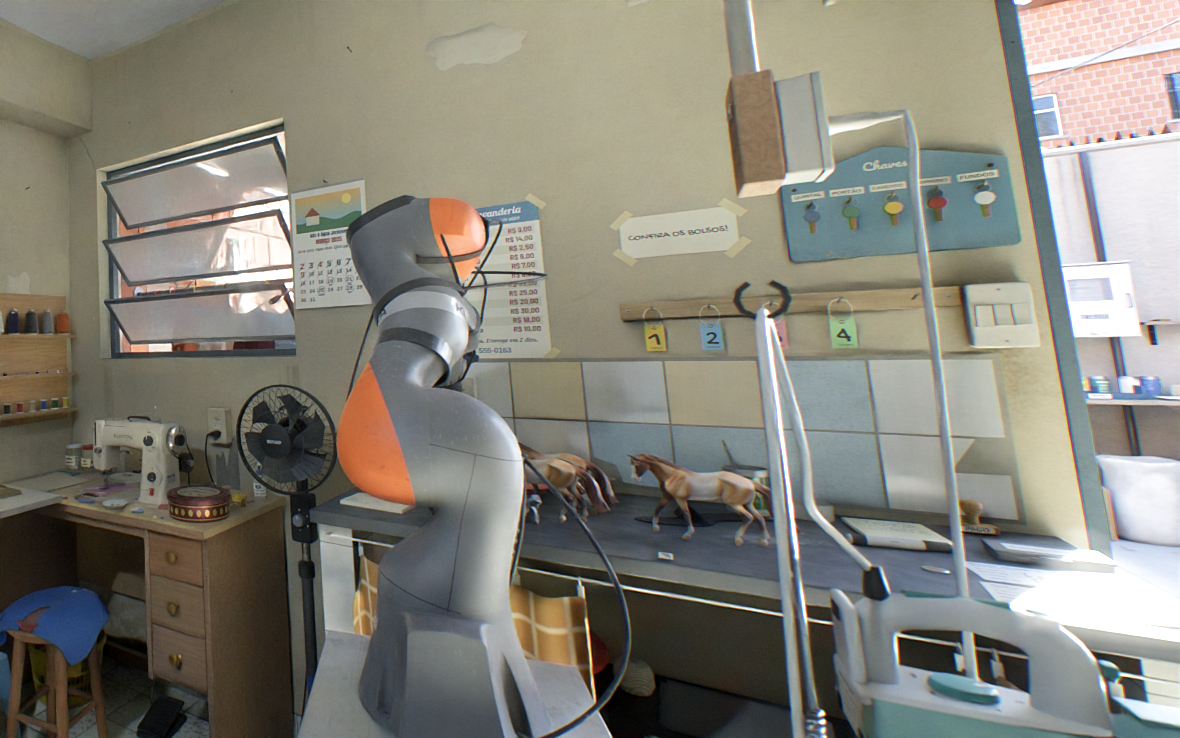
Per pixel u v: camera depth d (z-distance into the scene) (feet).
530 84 5.649
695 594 4.753
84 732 6.879
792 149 2.439
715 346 4.683
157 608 6.082
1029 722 1.721
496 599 2.747
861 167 4.305
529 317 5.539
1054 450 3.774
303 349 6.896
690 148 4.923
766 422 1.745
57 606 6.384
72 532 8.746
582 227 5.343
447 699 2.566
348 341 6.578
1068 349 3.761
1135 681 2.666
